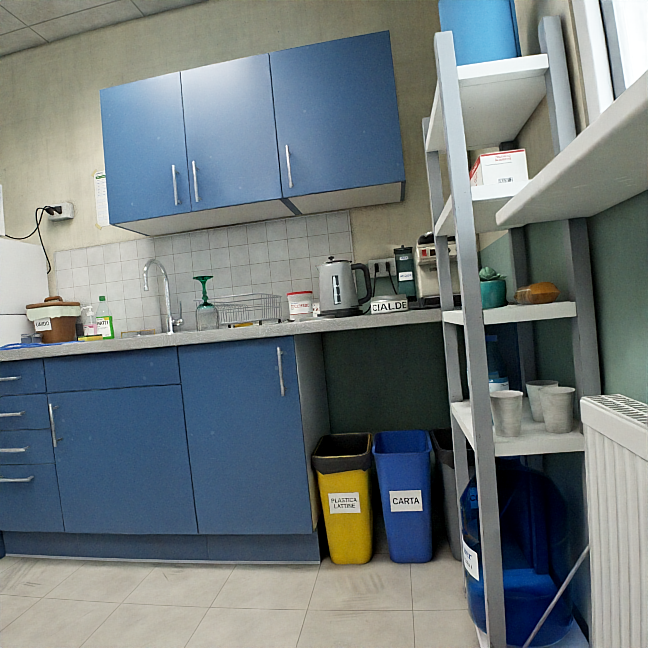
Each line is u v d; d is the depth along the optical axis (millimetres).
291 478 1541
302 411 1556
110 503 1658
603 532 705
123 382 1633
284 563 1620
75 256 2287
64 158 2294
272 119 1771
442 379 2018
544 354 1233
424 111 1997
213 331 1529
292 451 1538
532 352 1287
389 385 2057
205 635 1257
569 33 852
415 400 2040
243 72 1785
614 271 793
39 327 2088
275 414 1543
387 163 1705
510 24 963
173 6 2158
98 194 2264
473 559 1079
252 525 1569
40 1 1991
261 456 1556
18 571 1686
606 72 784
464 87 931
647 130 407
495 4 949
